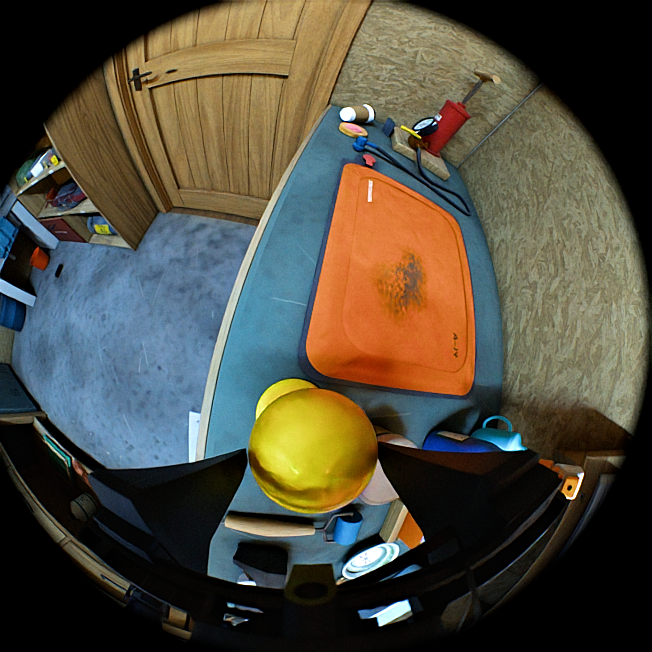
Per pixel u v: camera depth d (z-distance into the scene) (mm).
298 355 211
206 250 1062
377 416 220
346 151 320
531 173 192
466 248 344
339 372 214
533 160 167
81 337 732
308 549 160
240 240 1125
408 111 353
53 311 648
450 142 403
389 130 374
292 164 274
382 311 242
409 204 310
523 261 277
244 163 762
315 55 221
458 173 475
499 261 352
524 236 267
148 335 887
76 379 666
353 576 138
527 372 244
